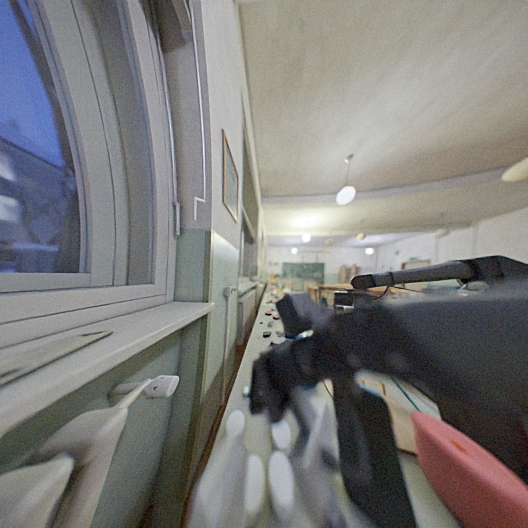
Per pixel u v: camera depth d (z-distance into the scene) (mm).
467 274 395
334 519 220
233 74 1099
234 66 1131
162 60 707
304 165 2403
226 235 905
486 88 1858
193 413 655
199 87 634
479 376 83
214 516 156
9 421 201
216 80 797
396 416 363
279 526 225
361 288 503
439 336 89
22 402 203
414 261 6343
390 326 110
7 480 288
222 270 848
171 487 654
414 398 426
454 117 2030
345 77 1560
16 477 288
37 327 351
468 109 1989
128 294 487
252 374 233
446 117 2010
